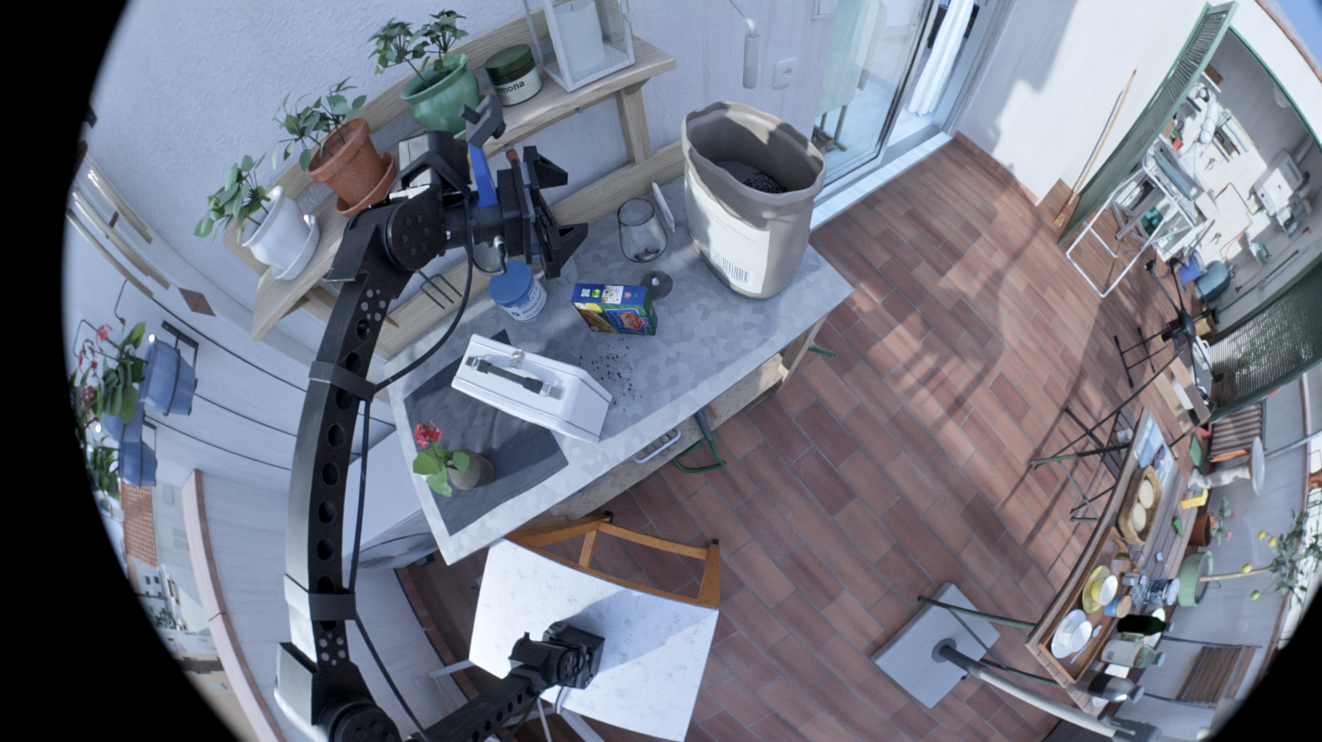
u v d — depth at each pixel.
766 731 0.753
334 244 0.328
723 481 1.317
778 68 0.902
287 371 0.428
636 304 0.596
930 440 1.377
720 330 0.716
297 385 0.508
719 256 0.683
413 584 0.941
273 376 0.431
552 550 1.141
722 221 0.597
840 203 2.020
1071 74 1.380
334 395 0.150
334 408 0.148
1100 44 1.095
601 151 0.783
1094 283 1.794
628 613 0.481
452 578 1.006
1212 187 1.365
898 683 0.801
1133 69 0.991
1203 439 1.089
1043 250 1.913
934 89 2.317
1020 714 0.568
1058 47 1.351
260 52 0.156
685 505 1.267
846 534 1.202
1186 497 0.466
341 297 0.182
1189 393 0.670
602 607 0.483
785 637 0.993
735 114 0.624
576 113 0.668
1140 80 1.257
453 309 0.719
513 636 0.426
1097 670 0.283
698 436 1.184
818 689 0.858
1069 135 1.618
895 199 2.055
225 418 0.314
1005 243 1.924
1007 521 1.156
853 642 0.963
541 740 0.636
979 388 1.483
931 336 1.620
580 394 0.499
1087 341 1.582
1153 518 0.456
